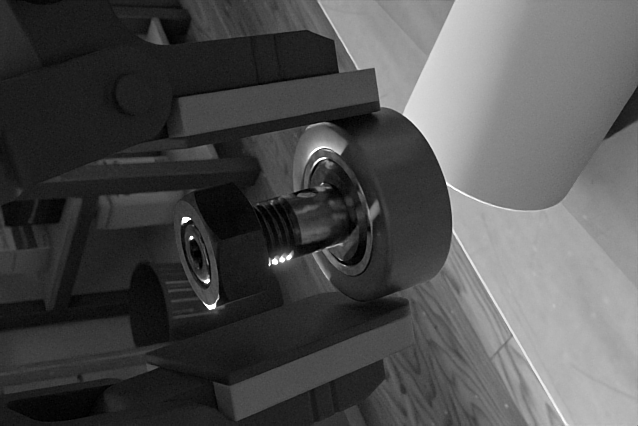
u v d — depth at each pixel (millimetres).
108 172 2154
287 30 2180
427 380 1802
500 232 303
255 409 126
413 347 1834
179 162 2257
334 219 142
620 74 223
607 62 219
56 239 2328
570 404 281
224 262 130
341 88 136
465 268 1679
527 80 224
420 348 1814
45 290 2462
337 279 153
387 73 351
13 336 2494
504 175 241
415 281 145
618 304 262
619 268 261
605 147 262
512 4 218
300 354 131
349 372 137
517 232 296
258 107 126
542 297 288
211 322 2174
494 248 306
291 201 141
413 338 146
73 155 108
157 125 115
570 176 248
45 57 111
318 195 143
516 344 1576
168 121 121
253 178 2359
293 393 130
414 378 1839
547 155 237
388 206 135
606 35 213
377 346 140
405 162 138
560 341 283
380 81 356
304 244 141
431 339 1782
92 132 109
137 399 125
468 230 317
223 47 127
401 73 344
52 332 2544
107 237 2828
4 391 1698
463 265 1683
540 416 1537
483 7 225
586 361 274
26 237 2374
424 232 138
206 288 138
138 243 2855
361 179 138
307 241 141
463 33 233
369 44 360
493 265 307
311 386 132
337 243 145
